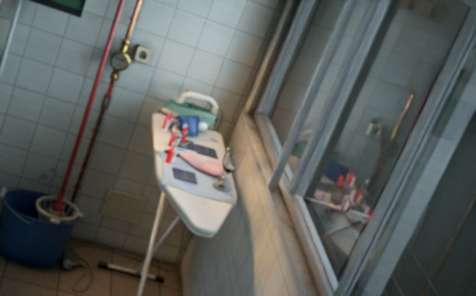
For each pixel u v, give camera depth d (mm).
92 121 3853
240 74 3851
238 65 3831
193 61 3795
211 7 3700
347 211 3185
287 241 2722
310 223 2832
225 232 3565
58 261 3822
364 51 2820
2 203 3969
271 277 2816
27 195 3816
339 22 2827
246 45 3795
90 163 3941
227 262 3397
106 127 3875
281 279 2714
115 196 4022
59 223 3634
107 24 3671
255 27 3765
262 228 3073
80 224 4070
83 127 3677
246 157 3590
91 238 4110
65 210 3848
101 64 3624
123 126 3884
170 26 3712
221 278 3415
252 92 3848
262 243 3021
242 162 3631
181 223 4141
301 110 2946
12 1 3576
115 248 4149
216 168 3281
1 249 3706
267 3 3726
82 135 3692
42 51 3684
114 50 3725
